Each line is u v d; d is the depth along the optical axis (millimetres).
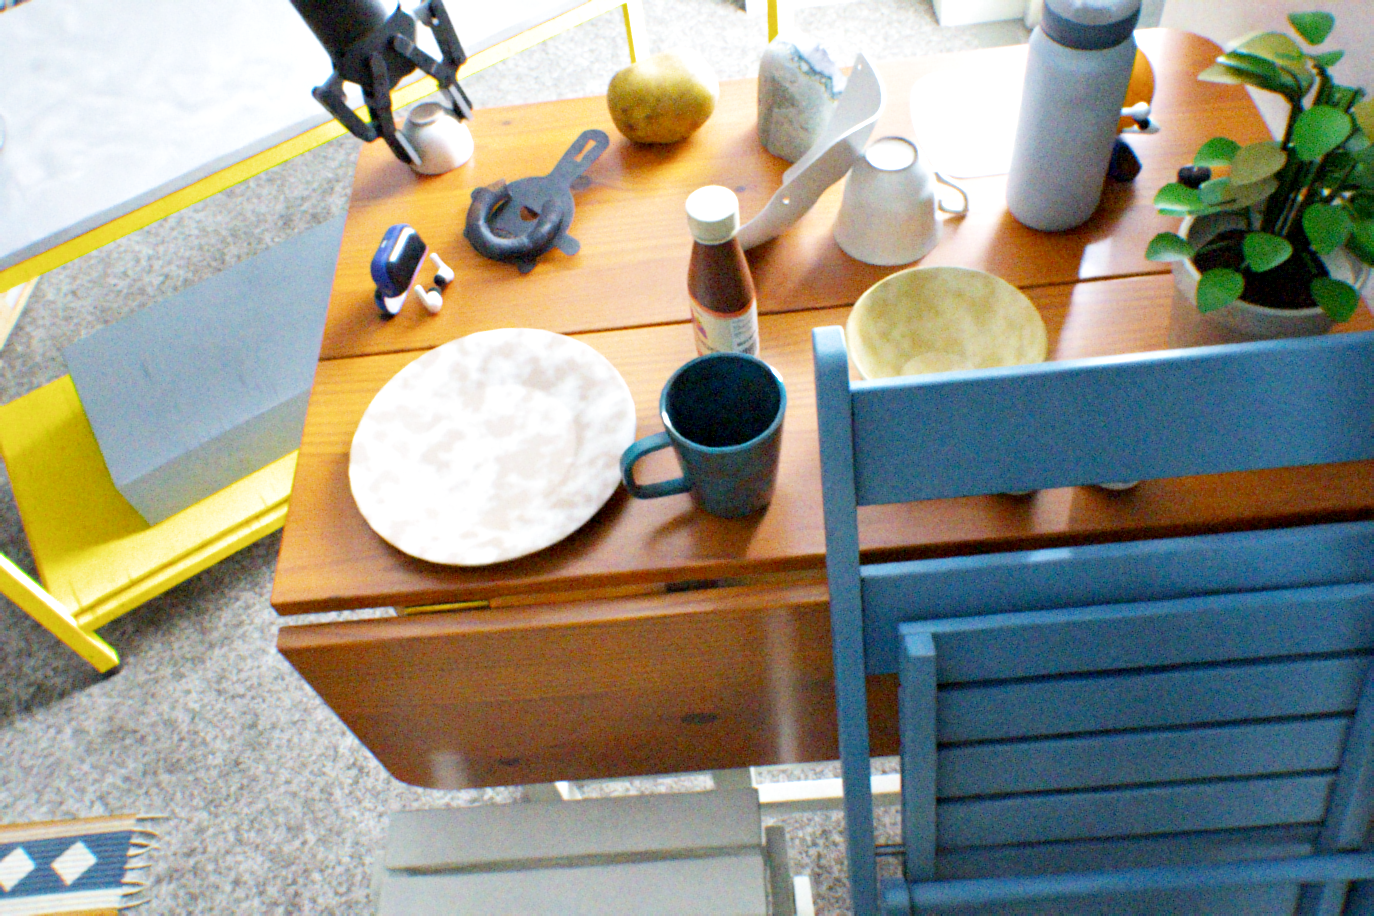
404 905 924
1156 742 763
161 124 1211
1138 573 710
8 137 1227
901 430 669
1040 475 681
